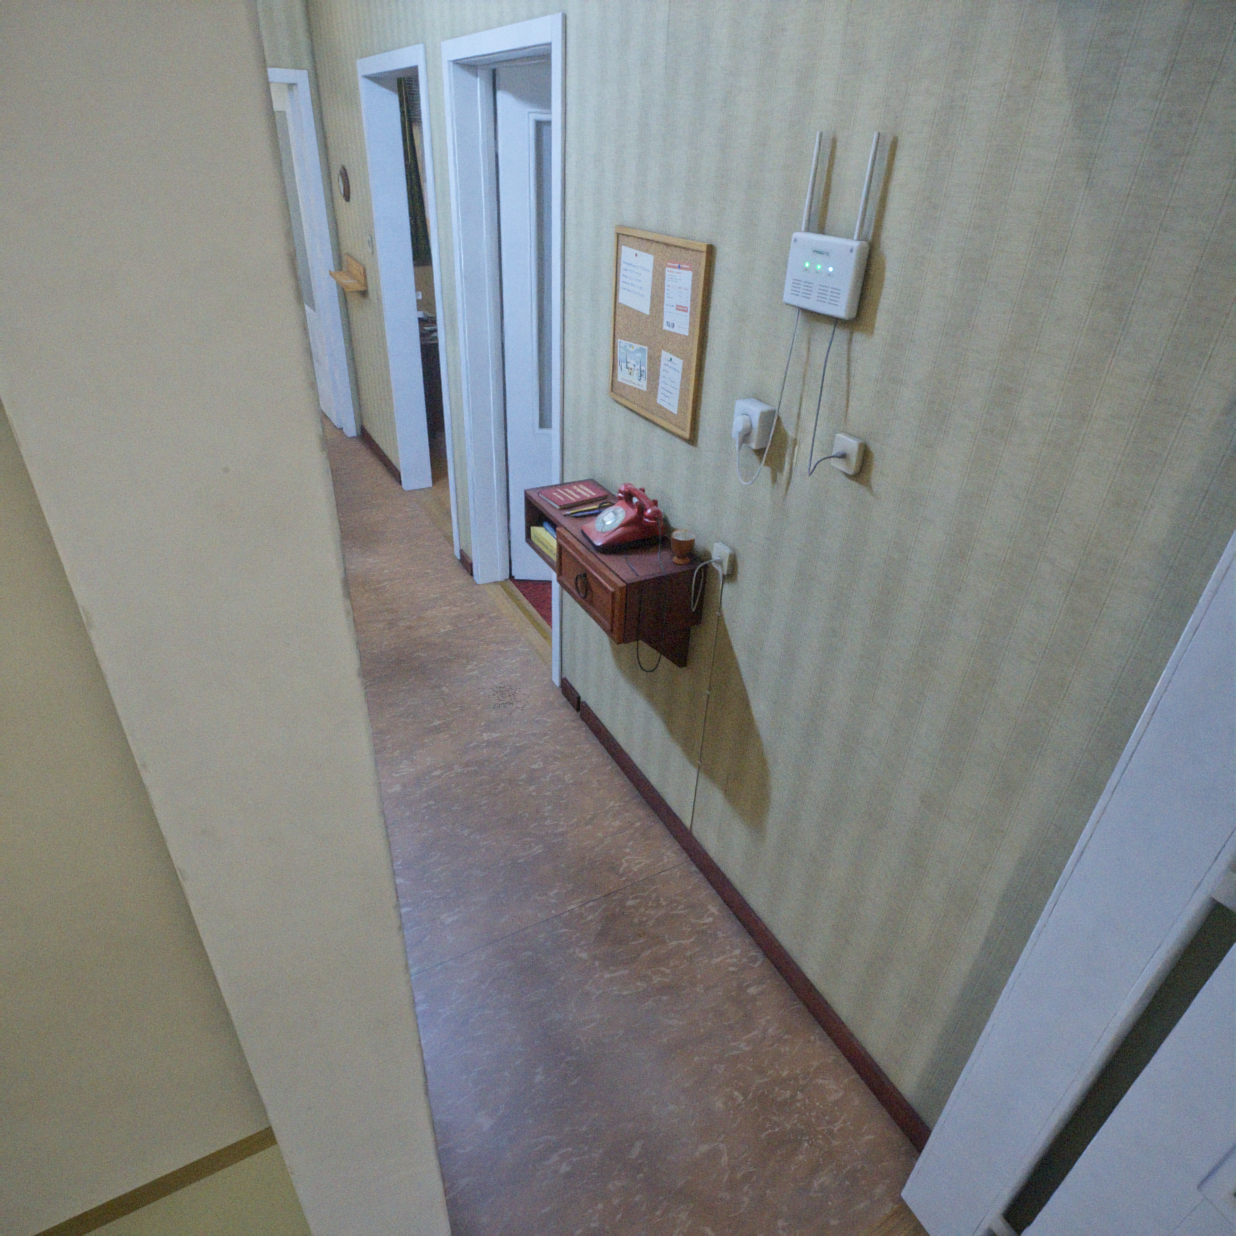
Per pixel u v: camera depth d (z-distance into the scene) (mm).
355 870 262
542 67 2681
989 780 1287
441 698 2915
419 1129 357
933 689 1351
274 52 4213
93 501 173
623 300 1953
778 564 1655
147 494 177
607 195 1935
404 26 2940
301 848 247
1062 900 1084
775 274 1472
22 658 193
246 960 259
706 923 2112
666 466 1968
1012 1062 1232
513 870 2243
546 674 3068
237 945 254
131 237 154
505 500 3514
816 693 1637
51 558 185
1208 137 839
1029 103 996
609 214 1946
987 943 1369
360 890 268
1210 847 893
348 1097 321
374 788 249
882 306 1269
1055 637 1126
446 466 4953
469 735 2741
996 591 1196
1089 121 939
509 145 2779
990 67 1030
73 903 232
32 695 198
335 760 237
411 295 4092
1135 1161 1041
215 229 159
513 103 2713
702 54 1517
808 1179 1596
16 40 134
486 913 2116
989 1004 1396
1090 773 1124
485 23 2327
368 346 4673
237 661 207
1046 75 970
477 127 2746
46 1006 245
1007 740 1238
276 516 193
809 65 1293
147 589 187
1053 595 1115
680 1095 1728
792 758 1763
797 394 1490
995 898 1330
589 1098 1717
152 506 179
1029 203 1023
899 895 1545
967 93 1065
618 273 1947
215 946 250
